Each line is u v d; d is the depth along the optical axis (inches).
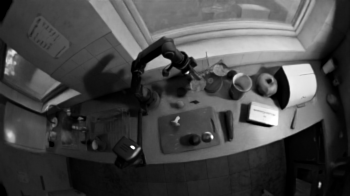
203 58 28.98
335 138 17.38
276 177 46.88
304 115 24.66
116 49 21.57
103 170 66.33
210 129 29.32
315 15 12.67
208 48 29.34
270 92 26.51
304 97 22.92
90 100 40.67
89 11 11.82
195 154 28.45
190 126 30.46
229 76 30.89
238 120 29.04
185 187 56.05
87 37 16.47
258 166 52.09
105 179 63.97
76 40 15.88
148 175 61.35
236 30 27.48
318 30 14.58
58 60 17.97
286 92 23.82
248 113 27.78
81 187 63.86
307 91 21.83
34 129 34.66
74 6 9.49
